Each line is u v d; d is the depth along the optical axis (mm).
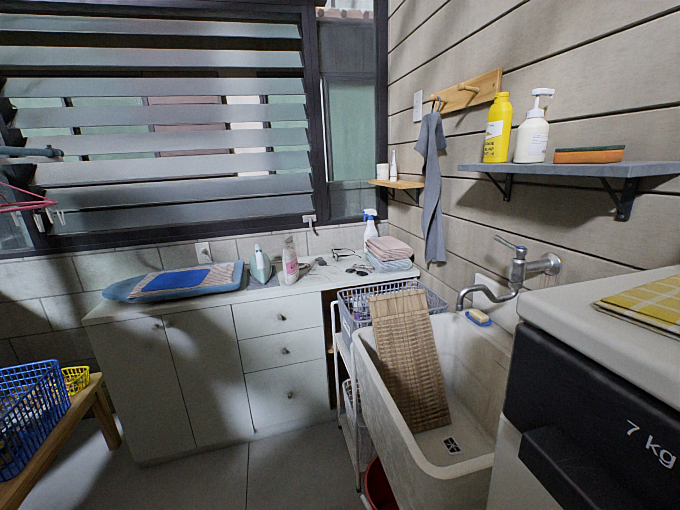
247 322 1319
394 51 1478
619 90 588
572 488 172
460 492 552
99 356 1211
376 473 1187
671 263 544
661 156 539
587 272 693
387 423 715
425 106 1268
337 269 1520
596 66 622
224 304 1266
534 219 814
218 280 1335
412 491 616
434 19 1135
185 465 1444
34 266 1458
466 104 996
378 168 1618
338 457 1440
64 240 1455
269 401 1471
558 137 720
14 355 1555
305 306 1363
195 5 1309
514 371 240
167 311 1218
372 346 1012
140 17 2898
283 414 1514
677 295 192
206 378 1353
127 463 1470
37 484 1395
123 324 1196
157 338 1245
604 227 645
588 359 188
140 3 1264
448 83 1100
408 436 609
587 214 677
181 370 1313
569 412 197
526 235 846
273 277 1452
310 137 1595
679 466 143
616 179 612
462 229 1126
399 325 1002
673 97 514
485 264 1026
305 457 1450
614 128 605
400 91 1469
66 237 1453
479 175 1001
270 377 1431
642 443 157
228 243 1644
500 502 284
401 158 1547
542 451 192
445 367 1104
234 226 1625
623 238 613
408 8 1304
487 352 907
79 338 1607
